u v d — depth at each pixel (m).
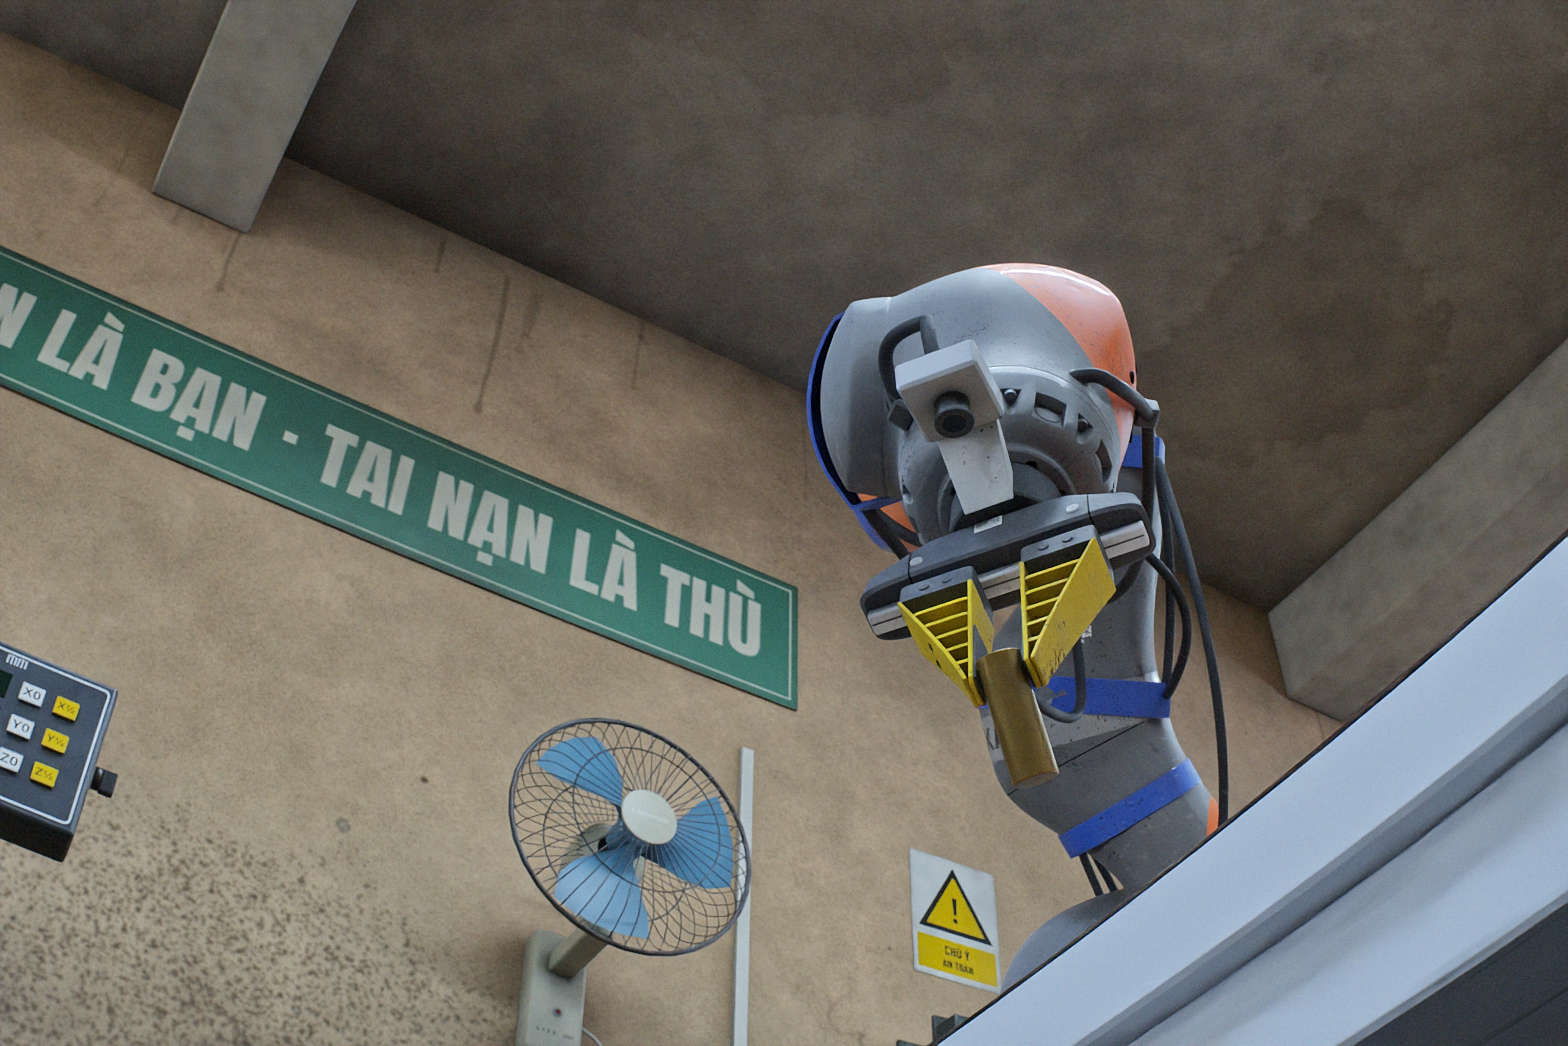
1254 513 4.102
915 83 3.268
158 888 2.209
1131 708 1.149
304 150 3.372
